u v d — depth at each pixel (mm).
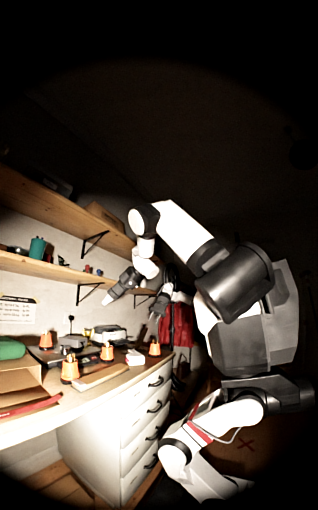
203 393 1577
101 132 1013
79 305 983
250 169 1235
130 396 464
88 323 1030
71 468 539
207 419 350
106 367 564
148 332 1715
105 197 1269
